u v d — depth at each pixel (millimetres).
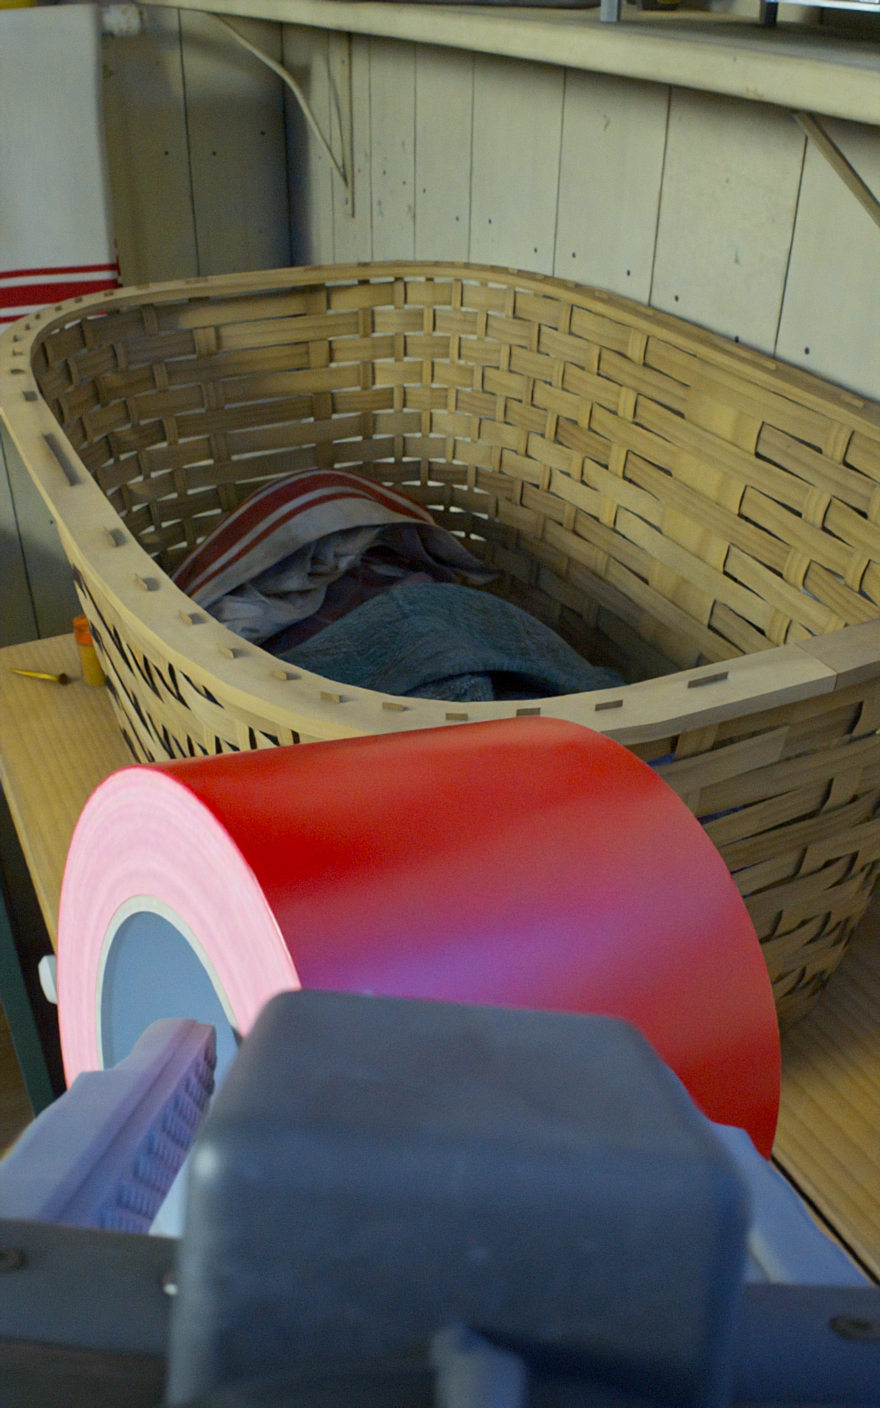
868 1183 527
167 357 829
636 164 813
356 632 733
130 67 1264
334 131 1251
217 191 1373
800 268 698
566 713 375
